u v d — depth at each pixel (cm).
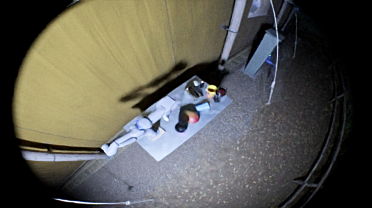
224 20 108.1
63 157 73.2
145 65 102.7
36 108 43.5
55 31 24.6
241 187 136.7
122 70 88.5
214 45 151.1
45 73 37.8
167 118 101.9
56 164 90.2
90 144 131.6
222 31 129.1
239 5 69.7
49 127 62.3
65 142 89.2
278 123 172.8
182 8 65.0
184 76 173.6
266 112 181.6
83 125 99.1
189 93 105.6
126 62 84.5
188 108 108.5
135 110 156.7
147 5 48.0
